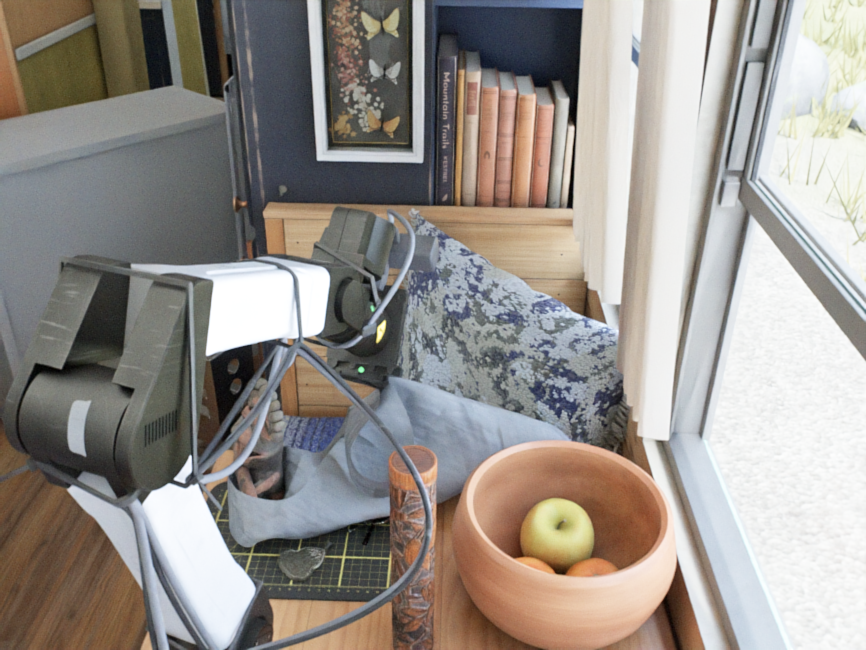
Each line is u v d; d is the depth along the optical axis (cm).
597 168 109.7
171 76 377.4
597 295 132.0
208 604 60.1
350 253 74.8
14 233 198.1
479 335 119.3
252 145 135.0
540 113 132.5
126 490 47.3
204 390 196.0
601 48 103.4
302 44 126.9
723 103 78.1
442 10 143.2
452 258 126.0
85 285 49.1
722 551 80.3
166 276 47.7
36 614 173.8
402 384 94.5
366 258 75.1
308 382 152.2
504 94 131.0
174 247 232.7
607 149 105.3
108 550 189.7
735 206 82.5
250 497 89.2
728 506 85.8
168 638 62.8
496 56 146.7
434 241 86.1
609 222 108.9
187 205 231.1
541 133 134.0
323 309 66.9
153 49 372.4
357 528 92.8
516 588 72.2
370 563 88.7
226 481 99.7
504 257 138.6
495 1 123.0
